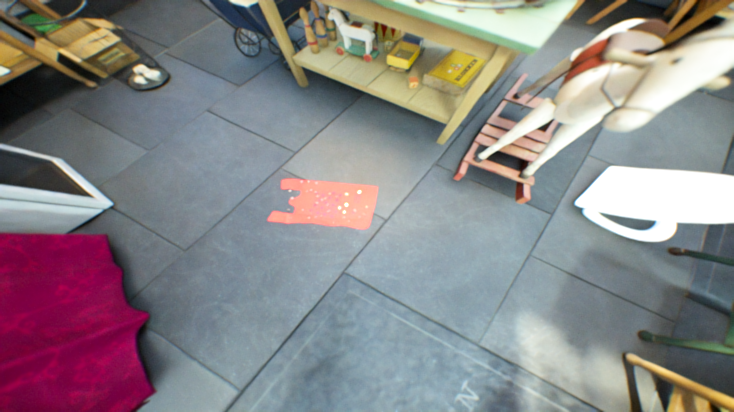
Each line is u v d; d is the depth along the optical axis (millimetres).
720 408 615
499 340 809
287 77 1241
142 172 1024
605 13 1358
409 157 1072
